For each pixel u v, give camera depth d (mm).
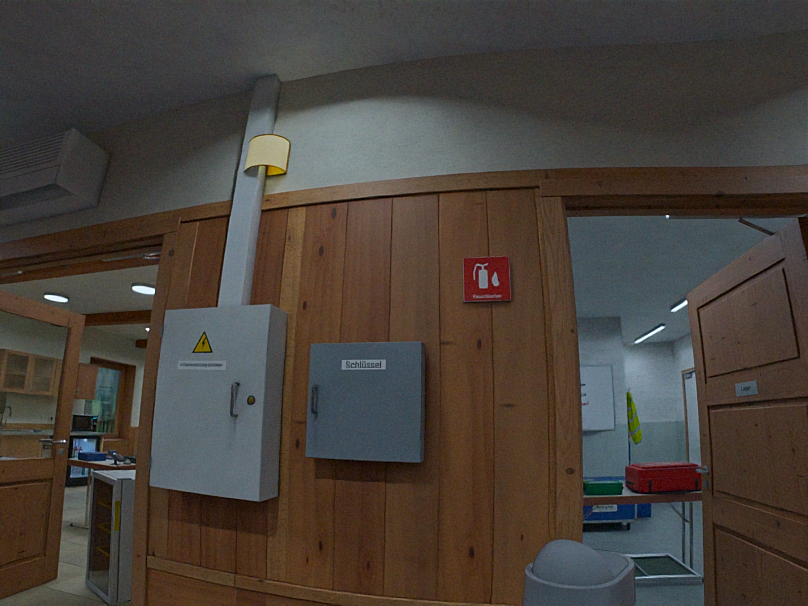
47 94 1671
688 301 2201
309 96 1668
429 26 1433
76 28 1364
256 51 1539
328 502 1298
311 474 1328
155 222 1675
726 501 1754
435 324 1351
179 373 1341
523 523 1170
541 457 1200
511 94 1478
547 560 603
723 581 1729
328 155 1576
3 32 1370
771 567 1419
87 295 4953
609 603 538
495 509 1195
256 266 1533
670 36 1370
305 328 1439
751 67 1309
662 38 1383
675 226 2905
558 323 1257
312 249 1499
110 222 1753
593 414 5382
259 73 1660
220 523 1354
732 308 1752
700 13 1269
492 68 1521
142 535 1387
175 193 1707
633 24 1341
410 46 1532
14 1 1261
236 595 1289
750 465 1591
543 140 1412
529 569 640
